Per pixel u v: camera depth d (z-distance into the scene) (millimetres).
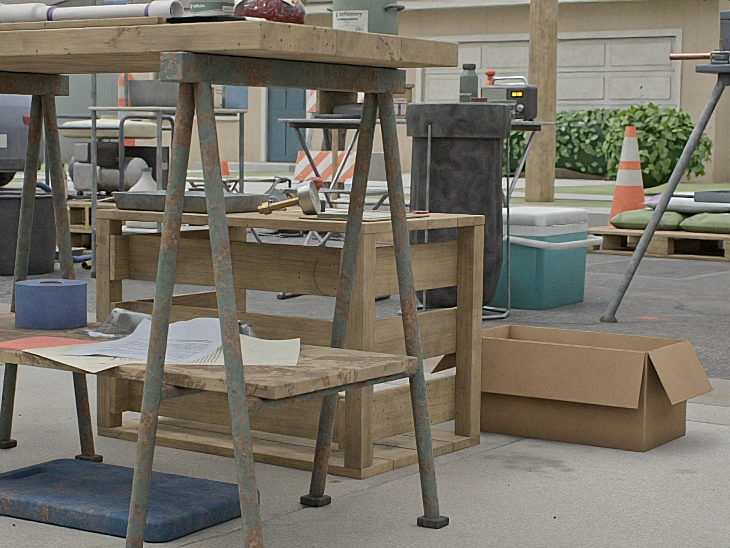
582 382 3071
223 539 2342
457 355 3073
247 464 2071
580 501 2617
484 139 5300
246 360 2324
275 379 2150
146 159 8292
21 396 3586
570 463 2923
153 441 2178
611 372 3043
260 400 2111
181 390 2209
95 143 6654
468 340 3056
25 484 2537
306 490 2673
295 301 5858
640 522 2479
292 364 2289
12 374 2973
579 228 5906
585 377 3070
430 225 2895
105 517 2352
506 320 5334
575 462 2933
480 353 3080
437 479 2772
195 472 2804
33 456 2924
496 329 3373
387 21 6804
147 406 2163
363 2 6764
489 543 2339
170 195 2111
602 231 8456
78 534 2360
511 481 2763
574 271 5900
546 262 5668
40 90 2848
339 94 7026
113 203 8072
